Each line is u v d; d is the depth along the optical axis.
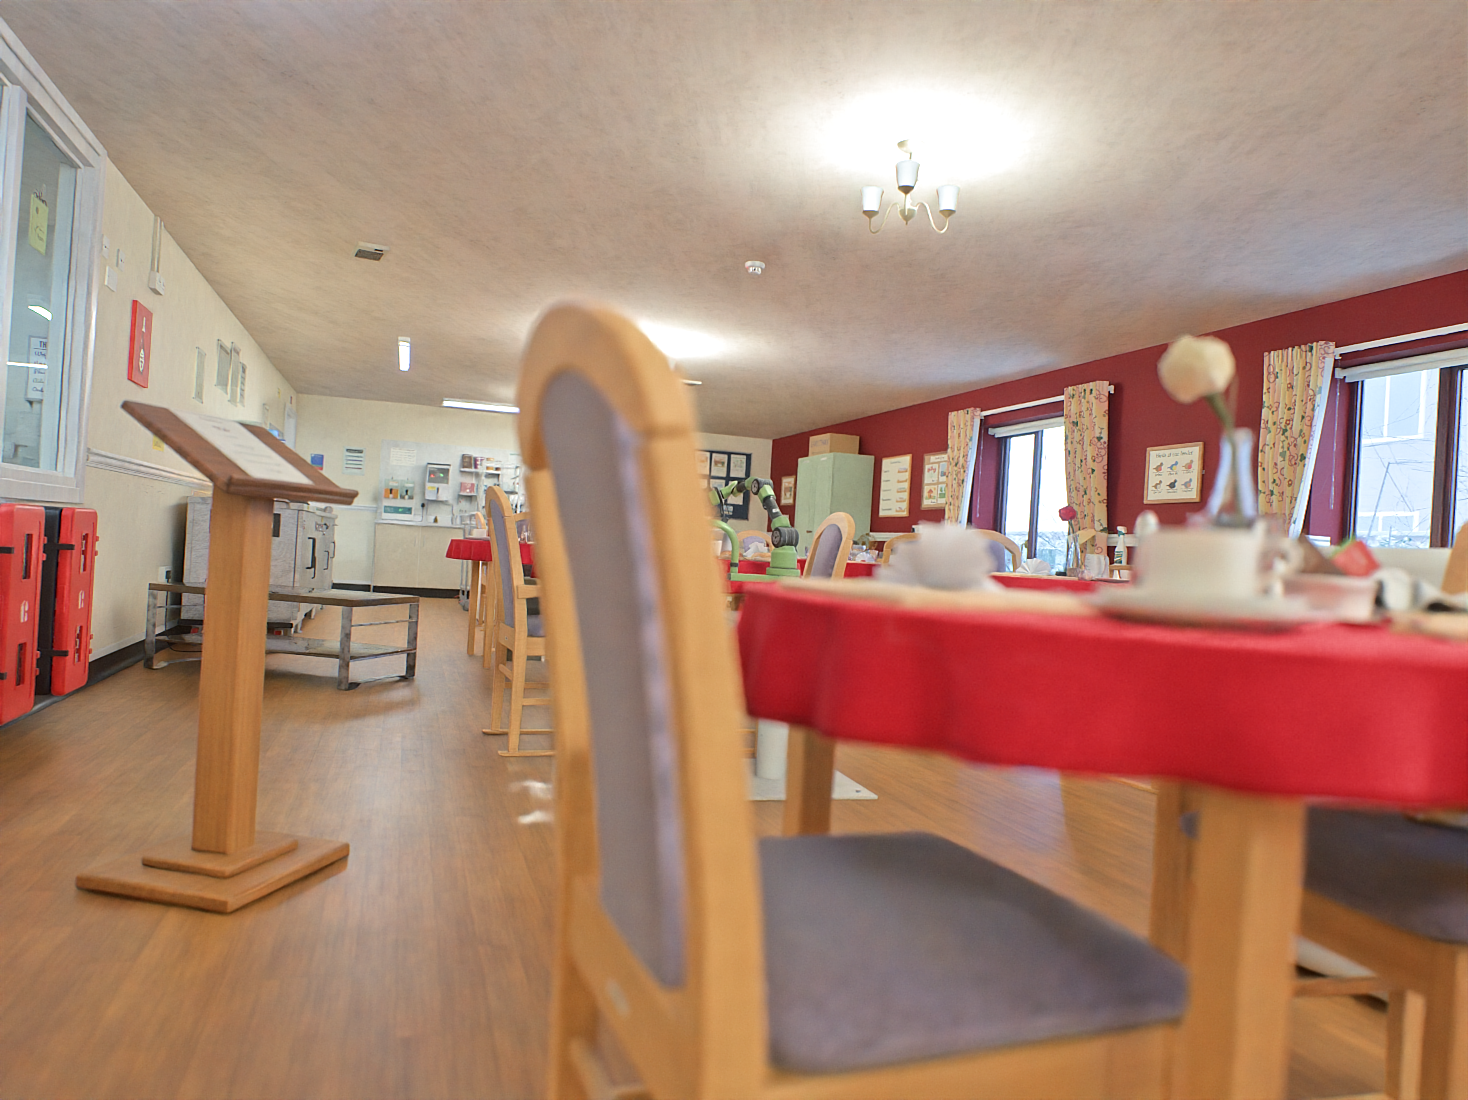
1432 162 3.603
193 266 6.179
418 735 3.884
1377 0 2.629
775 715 0.908
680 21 2.975
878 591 0.868
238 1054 1.475
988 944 0.813
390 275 6.174
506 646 3.818
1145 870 2.686
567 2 2.906
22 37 3.298
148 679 4.789
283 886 2.176
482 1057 1.515
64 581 3.546
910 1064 0.719
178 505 6.193
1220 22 2.790
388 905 2.106
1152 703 0.668
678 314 6.759
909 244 4.955
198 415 2.237
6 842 2.335
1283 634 0.753
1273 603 0.712
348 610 4.819
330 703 4.460
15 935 1.830
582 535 0.832
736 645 1.046
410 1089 1.414
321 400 12.114
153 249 5.206
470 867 2.382
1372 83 3.068
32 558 3.175
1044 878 2.566
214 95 3.682
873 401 9.987
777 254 5.259
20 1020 1.527
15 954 1.752
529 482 1.003
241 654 2.189
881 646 0.798
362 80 3.492
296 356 9.376
